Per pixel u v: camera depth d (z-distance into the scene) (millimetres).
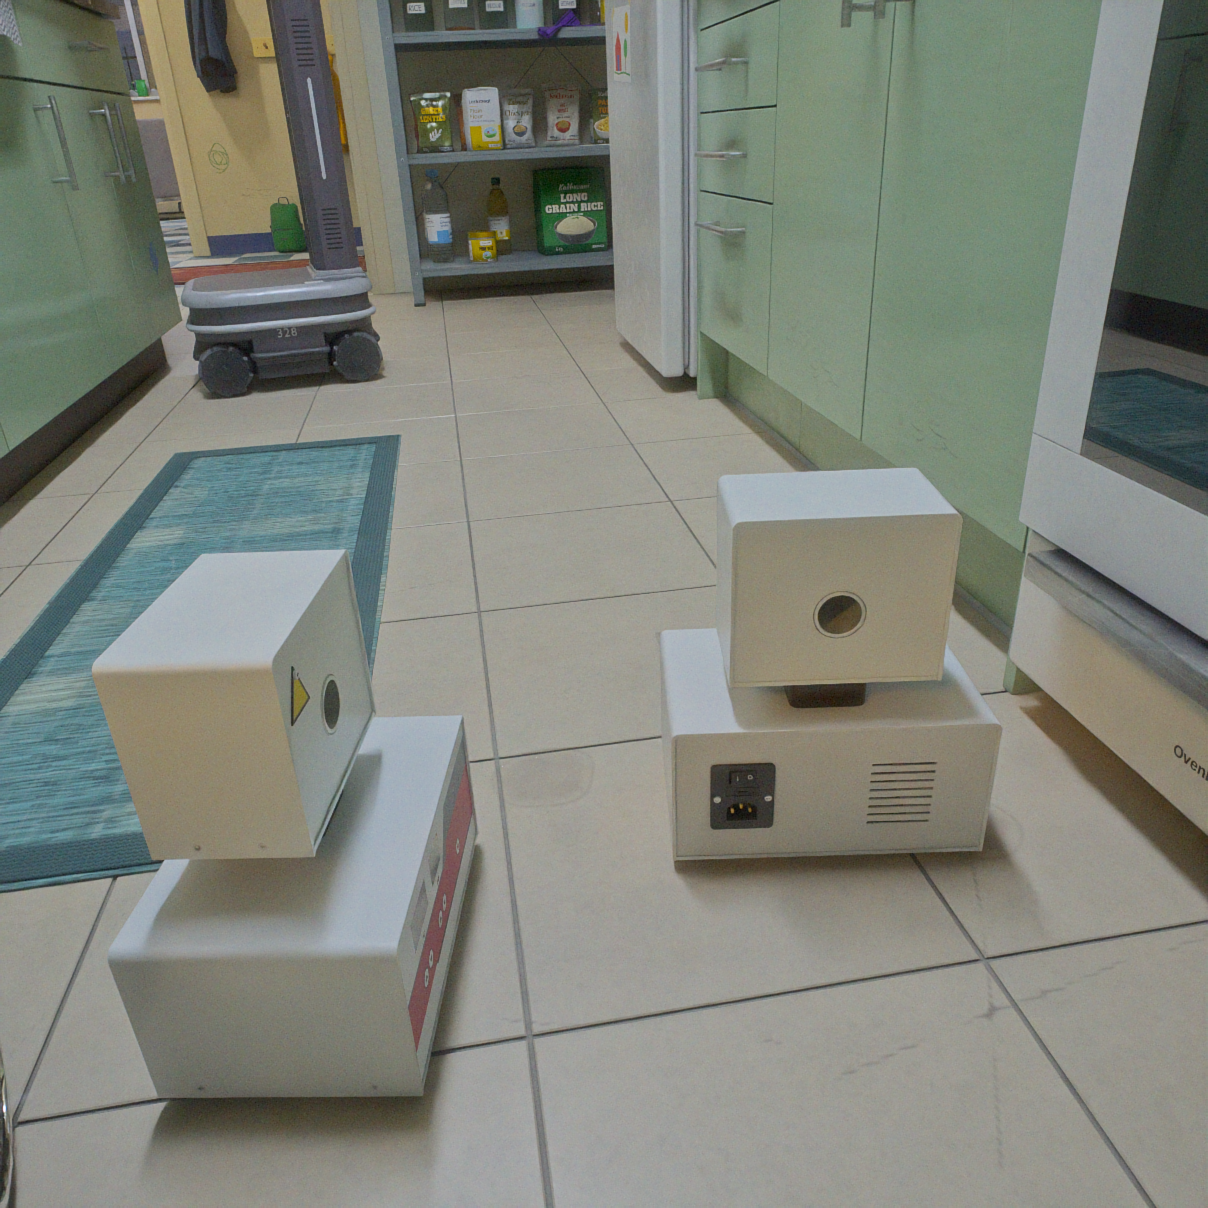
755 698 770
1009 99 891
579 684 1061
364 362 2415
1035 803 846
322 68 2189
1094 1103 589
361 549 1429
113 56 2385
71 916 772
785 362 1562
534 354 2655
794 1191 549
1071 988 666
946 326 1049
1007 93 893
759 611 702
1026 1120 581
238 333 2293
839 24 1226
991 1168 555
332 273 2366
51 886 805
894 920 730
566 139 3593
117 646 540
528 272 3893
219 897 593
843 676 726
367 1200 555
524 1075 624
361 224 3754
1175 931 708
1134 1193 539
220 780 553
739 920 737
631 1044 641
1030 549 905
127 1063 645
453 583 1316
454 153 3307
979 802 760
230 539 1493
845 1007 660
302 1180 567
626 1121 592
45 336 1789
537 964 707
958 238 1005
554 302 3451
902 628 708
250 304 2264
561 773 916
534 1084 621
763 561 684
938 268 1052
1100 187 740
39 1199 564
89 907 781
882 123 1142
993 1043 630
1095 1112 584
